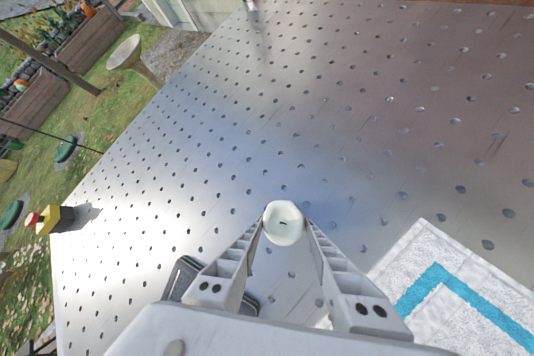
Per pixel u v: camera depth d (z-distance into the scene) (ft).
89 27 10.939
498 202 0.545
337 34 1.095
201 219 0.964
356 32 1.049
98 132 7.380
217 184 1.010
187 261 0.872
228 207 0.928
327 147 0.844
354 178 0.748
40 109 11.455
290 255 0.732
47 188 7.388
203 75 1.505
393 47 0.907
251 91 1.193
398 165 0.700
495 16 0.761
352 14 1.112
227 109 1.216
